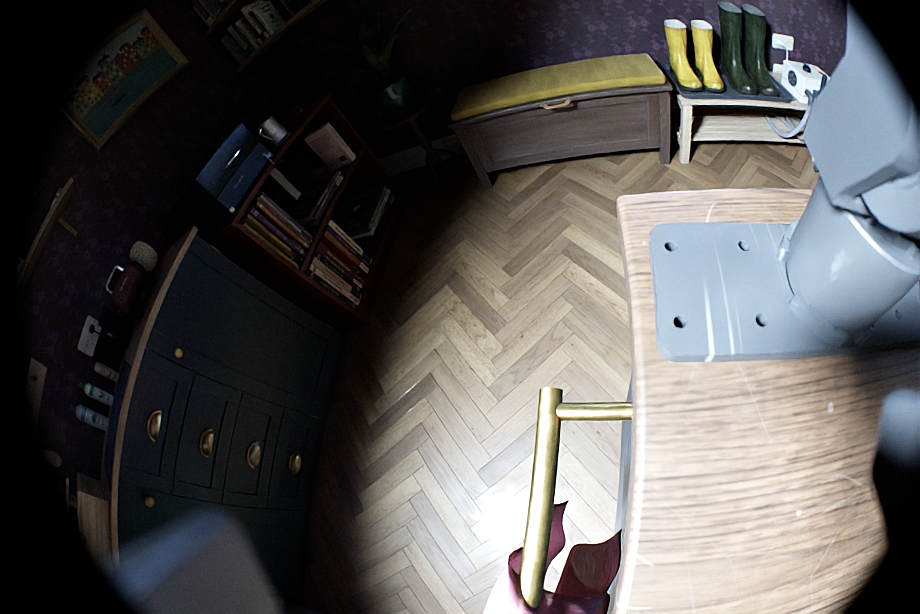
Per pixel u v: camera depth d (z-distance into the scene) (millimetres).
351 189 1730
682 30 839
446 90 1480
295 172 1591
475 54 1277
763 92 829
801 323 96
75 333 480
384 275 1590
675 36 877
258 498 848
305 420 1138
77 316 494
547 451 189
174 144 868
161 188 849
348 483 1114
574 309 1132
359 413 1255
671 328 122
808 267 87
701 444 104
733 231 129
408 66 1351
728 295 117
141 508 423
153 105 702
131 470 437
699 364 120
